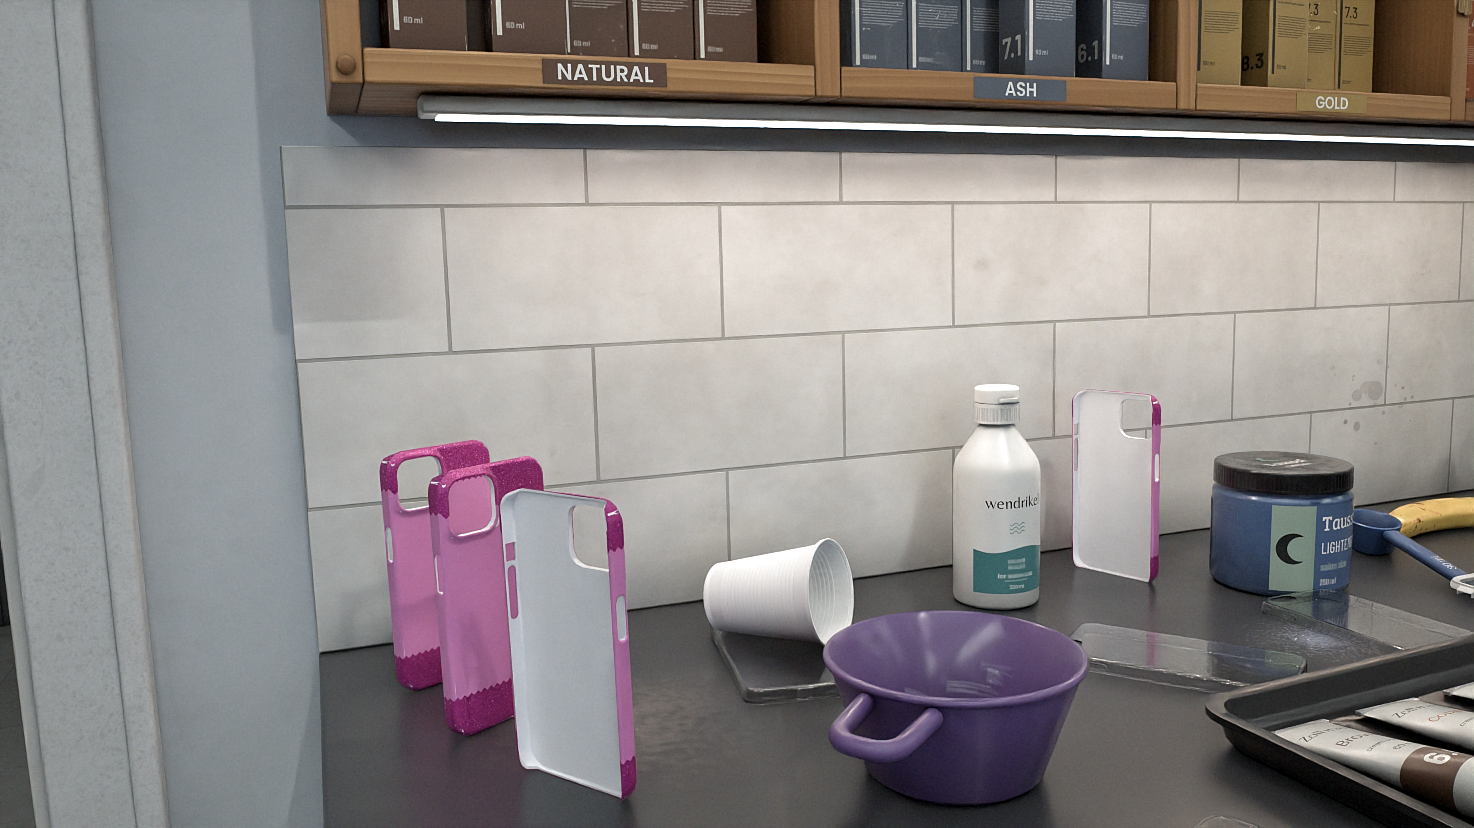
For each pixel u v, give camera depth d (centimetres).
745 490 85.3
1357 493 109.4
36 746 70.2
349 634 75.8
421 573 67.9
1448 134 94.3
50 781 69.5
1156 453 84.5
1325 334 105.5
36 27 64.7
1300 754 51.6
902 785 52.5
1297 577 80.9
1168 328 98.5
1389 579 85.6
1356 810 50.5
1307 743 54.9
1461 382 113.2
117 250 68.8
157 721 71.7
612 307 79.9
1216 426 101.8
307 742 76.3
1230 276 100.4
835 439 87.6
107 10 67.2
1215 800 51.9
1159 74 81.8
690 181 81.0
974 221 90.0
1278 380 103.9
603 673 53.5
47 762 69.3
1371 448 109.5
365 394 74.4
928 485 91.2
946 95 73.4
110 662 70.0
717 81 67.6
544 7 64.8
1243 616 78.0
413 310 75.0
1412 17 93.2
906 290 88.5
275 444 73.5
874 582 88.8
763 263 83.8
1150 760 56.3
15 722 295.0
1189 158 97.2
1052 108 78.2
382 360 74.6
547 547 54.5
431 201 74.6
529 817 52.2
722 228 82.3
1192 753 56.9
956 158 88.8
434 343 75.7
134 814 71.6
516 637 56.2
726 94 68.1
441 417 76.4
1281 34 85.0
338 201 72.5
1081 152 94.0
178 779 73.5
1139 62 80.6
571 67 64.3
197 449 71.8
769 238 83.7
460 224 75.4
